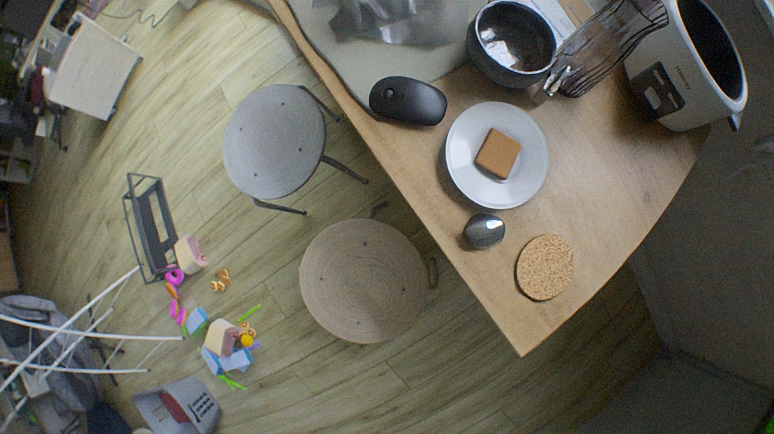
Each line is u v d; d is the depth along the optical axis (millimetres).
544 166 348
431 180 367
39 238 1081
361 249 640
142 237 853
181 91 1184
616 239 352
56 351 459
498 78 330
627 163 366
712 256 535
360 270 634
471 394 993
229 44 1209
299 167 665
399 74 382
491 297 347
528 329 340
